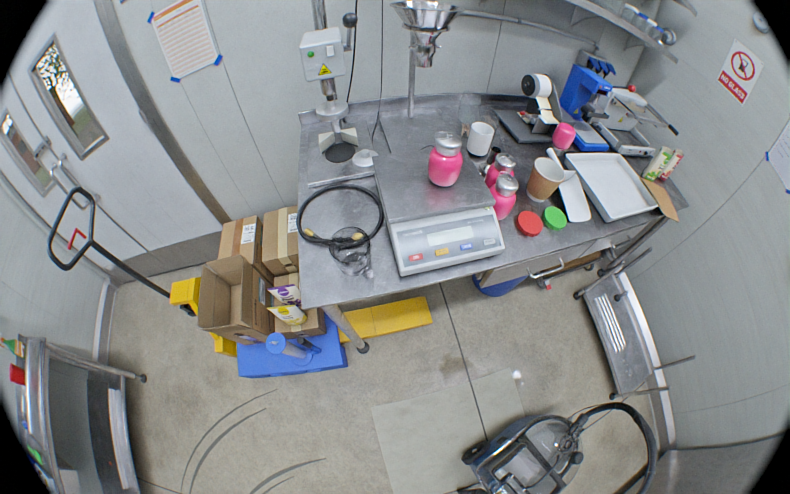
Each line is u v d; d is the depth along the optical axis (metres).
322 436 1.082
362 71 0.851
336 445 1.061
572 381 1.207
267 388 1.196
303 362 1.149
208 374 1.190
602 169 0.837
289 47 0.685
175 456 0.845
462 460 0.954
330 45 0.454
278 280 1.225
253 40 0.613
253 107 0.838
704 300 0.741
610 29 0.697
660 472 0.579
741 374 0.371
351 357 1.320
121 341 1.179
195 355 1.240
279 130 0.972
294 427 1.095
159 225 1.141
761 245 0.347
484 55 0.866
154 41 0.423
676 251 0.953
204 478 0.817
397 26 0.716
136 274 0.770
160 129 0.709
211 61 0.606
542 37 0.787
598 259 1.493
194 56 0.558
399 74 0.896
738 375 0.391
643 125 1.005
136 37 0.363
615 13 0.606
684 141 0.749
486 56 0.871
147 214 1.037
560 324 1.401
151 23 0.361
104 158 0.641
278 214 1.250
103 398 0.696
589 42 0.766
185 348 1.253
